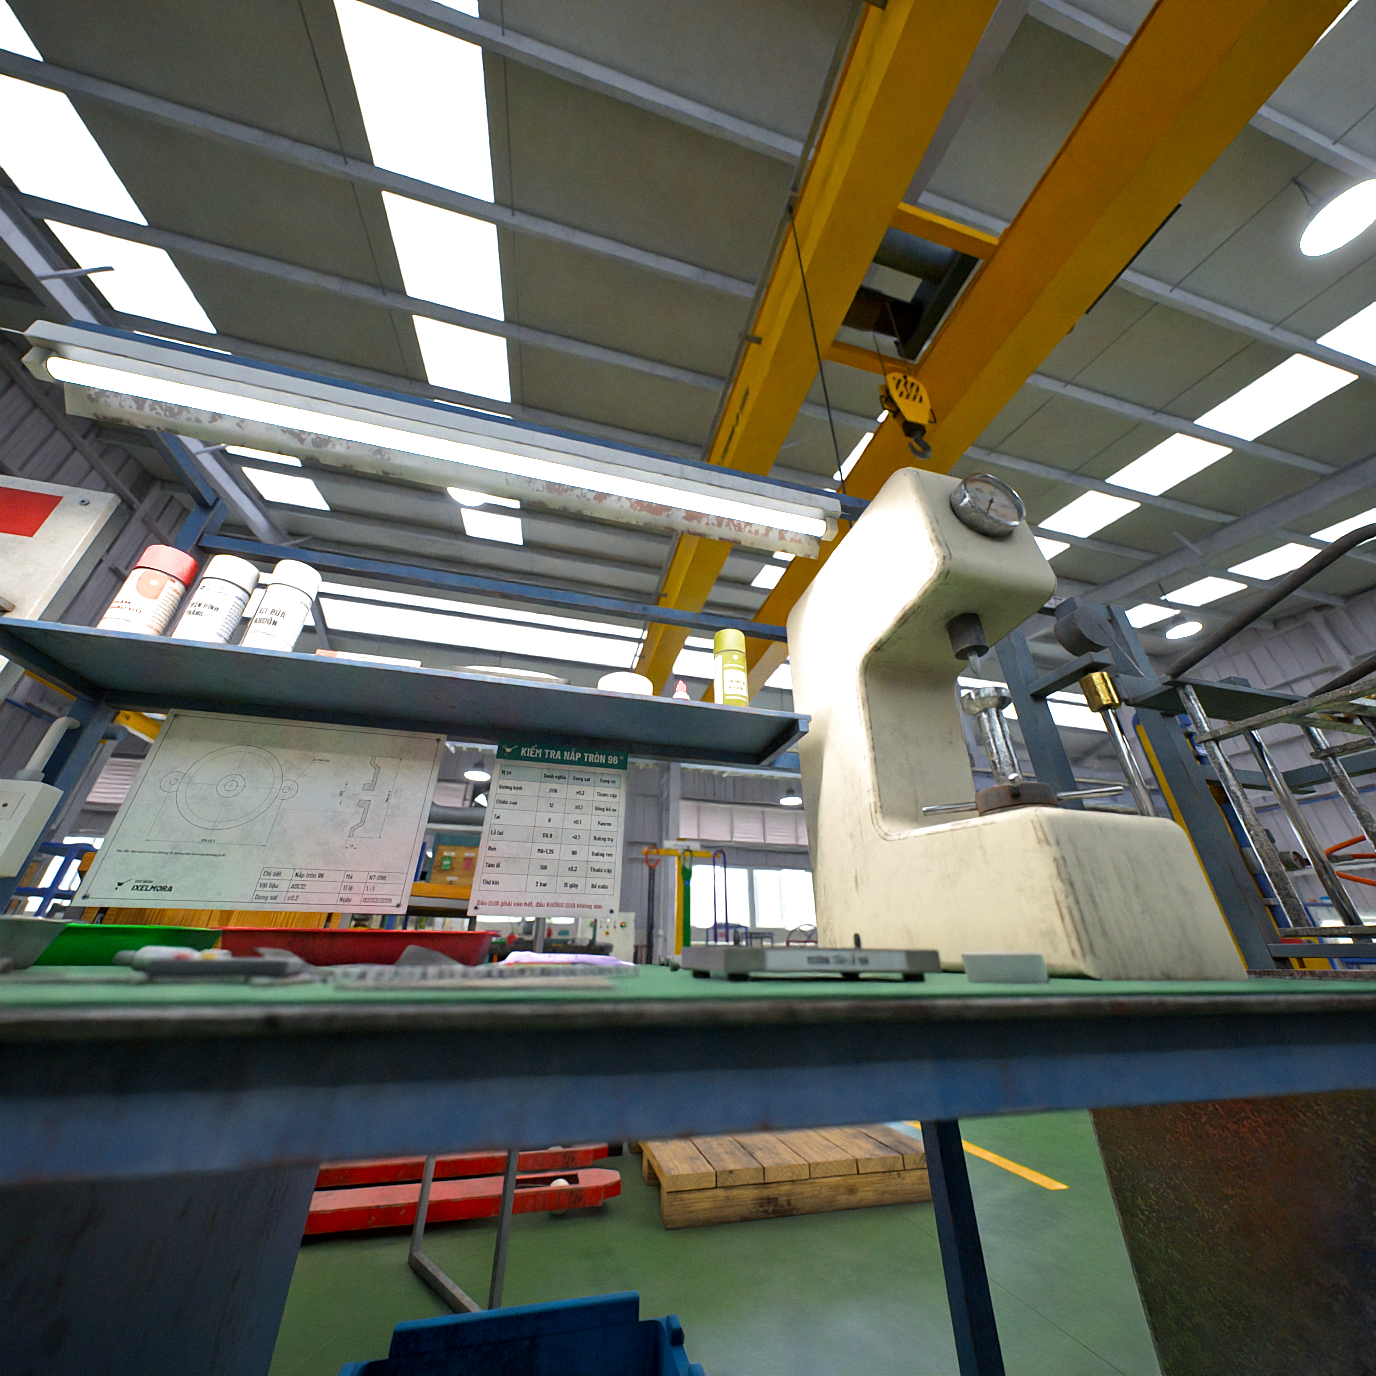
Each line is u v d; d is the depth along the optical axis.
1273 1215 0.560
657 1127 0.242
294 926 1.175
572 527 9.160
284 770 0.831
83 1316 0.297
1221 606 11.045
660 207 4.755
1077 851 0.481
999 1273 1.480
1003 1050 0.298
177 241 5.124
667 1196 1.733
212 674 0.775
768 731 0.954
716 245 5.027
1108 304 5.366
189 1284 0.396
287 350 6.315
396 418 0.793
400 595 11.415
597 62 3.904
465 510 9.172
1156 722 1.282
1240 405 6.415
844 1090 0.268
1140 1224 0.675
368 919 10.622
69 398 0.745
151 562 0.793
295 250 5.254
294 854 0.784
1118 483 7.775
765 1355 1.169
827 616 0.953
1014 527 0.708
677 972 0.523
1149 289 5.025
